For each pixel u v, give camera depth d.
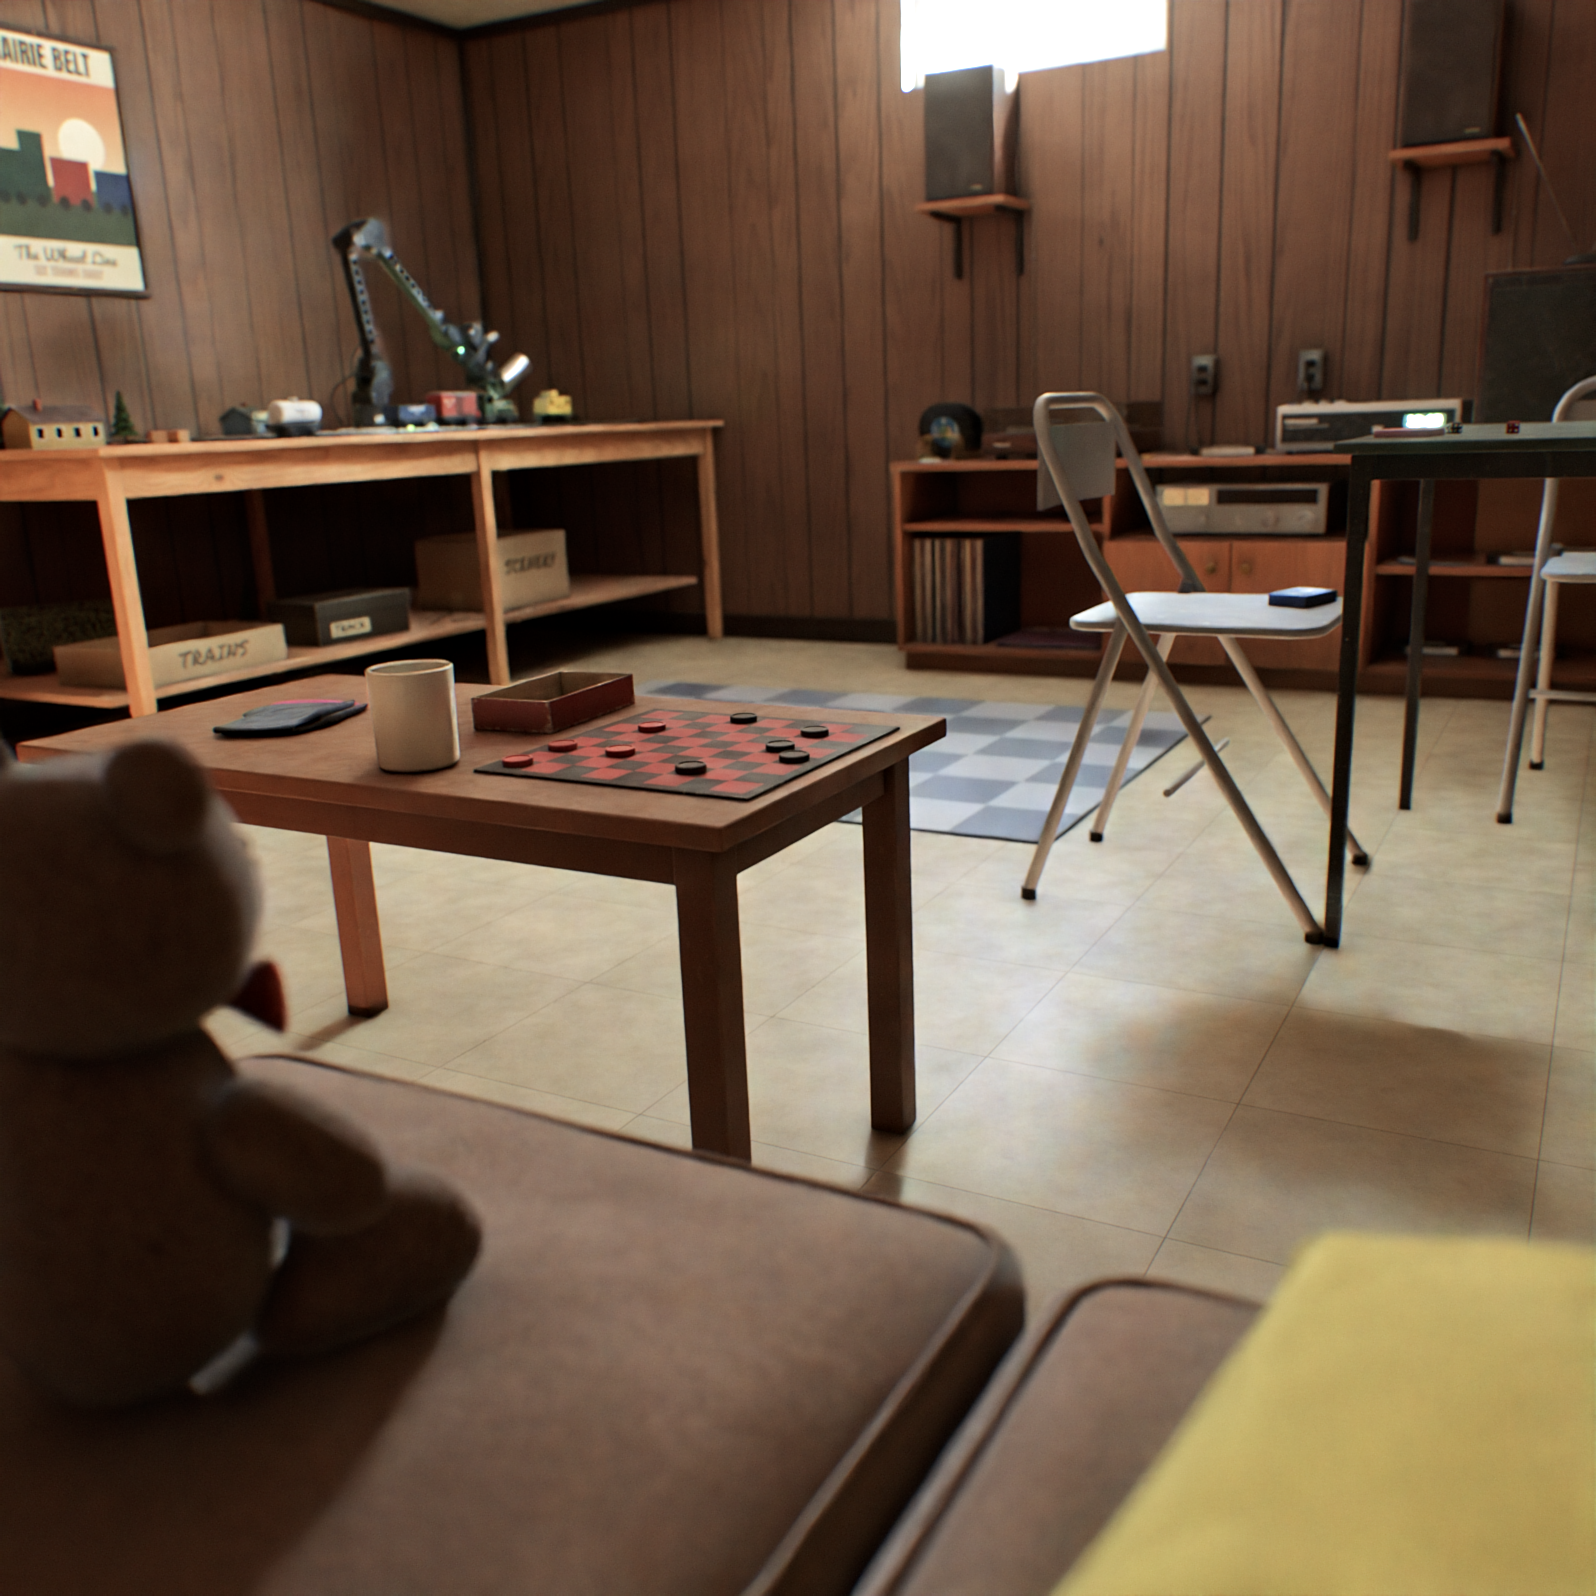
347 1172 0.502
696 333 5.042
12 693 3.389
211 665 3.477
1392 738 3.351
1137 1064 1.755
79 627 3.584
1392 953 2.070
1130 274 4.300
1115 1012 1.906
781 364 4.916
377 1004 1.991
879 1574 0.475
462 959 2.187
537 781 1.320
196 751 1.501
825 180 4.683
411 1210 0.551
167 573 4.358
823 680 4.355
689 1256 0.608
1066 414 4.493
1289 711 3.679
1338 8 3.878
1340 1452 0.321
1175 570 3.966
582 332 5.265
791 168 4.728
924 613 4.454
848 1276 0.596
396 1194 0.555
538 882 2.540
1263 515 3.860
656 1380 0.526
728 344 4.993
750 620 5.209
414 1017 1.978
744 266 4.893
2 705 3.945
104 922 0.456
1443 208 3.875
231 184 4.430
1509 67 3.728
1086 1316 0.590
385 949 2.242
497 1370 0.529
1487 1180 1.468
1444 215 3.877
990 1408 0.552
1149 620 2.177
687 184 4.921
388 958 2.203
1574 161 3.710
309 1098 0.503
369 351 4.197
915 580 4.443
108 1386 0.494
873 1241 0.623
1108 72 4.193
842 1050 1.825
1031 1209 1.447
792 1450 0.504
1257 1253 1.358
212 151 4.361
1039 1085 1.710
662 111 4.899
